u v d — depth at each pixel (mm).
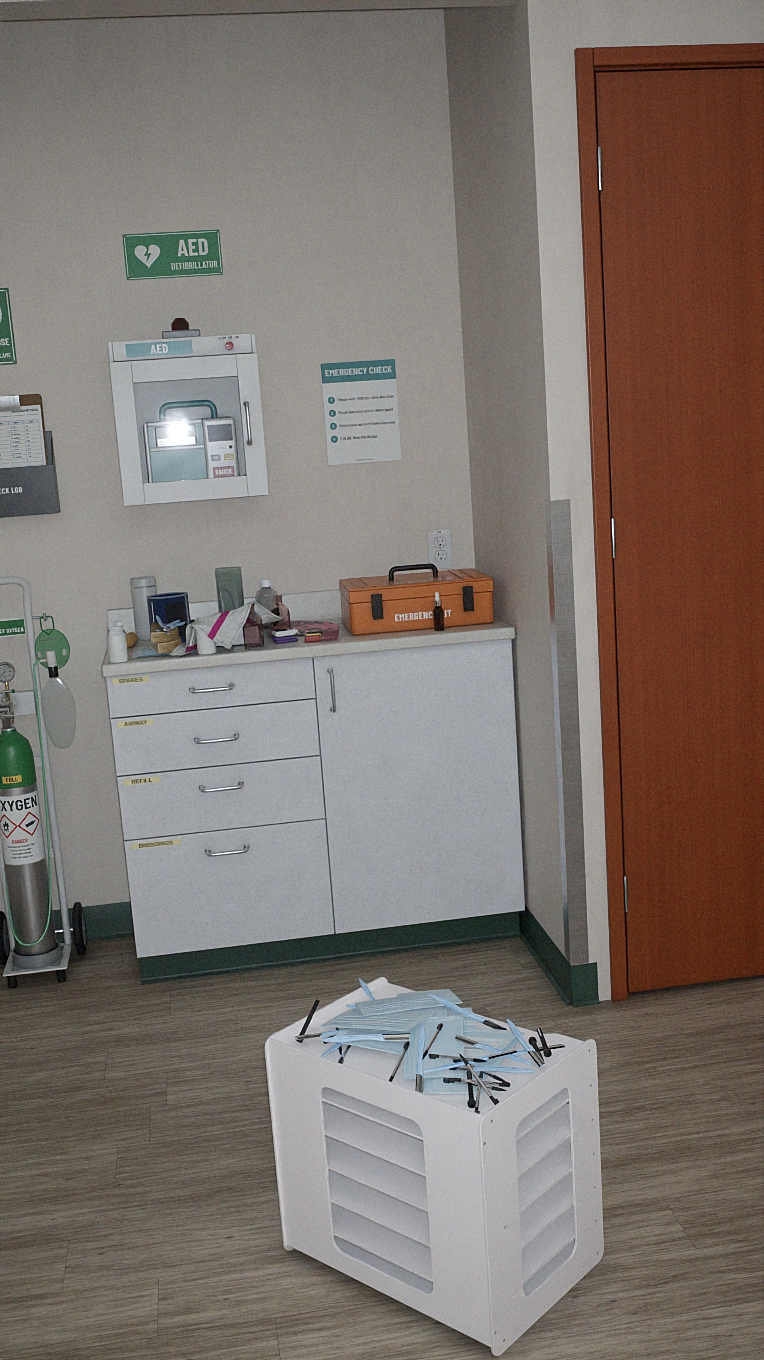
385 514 3758
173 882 3402
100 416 3591
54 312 3525
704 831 3181
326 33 3501
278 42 3487
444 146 3600
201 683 3320
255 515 3703
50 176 3462
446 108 3582
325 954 3586
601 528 2987
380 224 3612
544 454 2989
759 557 3076
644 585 3046
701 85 2860
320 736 3391
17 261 3487
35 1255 2358
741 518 3052
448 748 3449
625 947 3186
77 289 3523
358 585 3462
